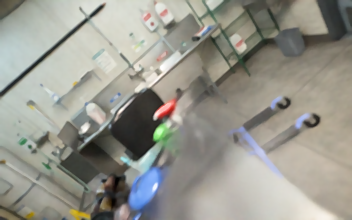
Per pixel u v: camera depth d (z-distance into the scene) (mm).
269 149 1697
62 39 2535
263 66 2904
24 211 2479
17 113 2664
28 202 2470
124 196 916
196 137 65
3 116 2629
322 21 2285
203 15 2852
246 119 2306
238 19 3154
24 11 2403
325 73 2042
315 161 1475
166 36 2872
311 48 2491
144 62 2879
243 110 2462
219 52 3213
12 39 2442
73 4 2517
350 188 1229
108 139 3094
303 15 2424
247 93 2669
